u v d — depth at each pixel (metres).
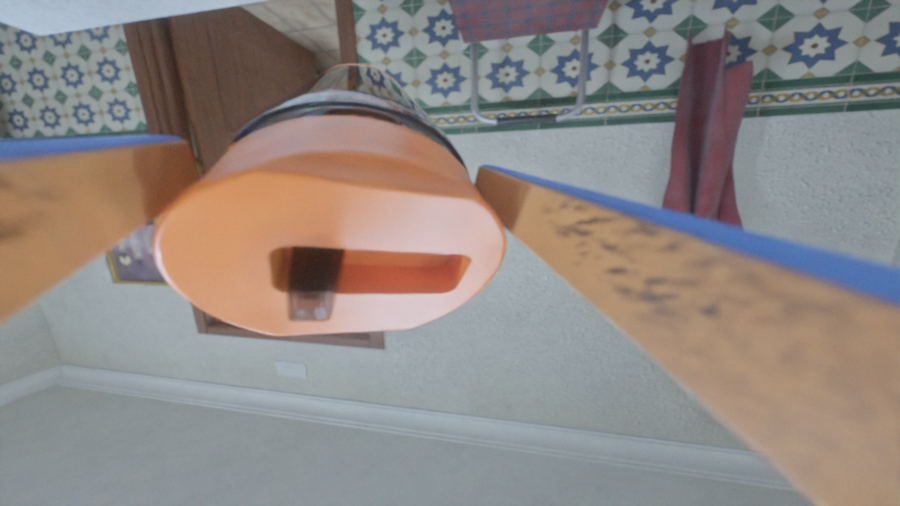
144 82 1.174
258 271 0.056
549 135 0.953
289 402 1.400
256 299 0.062
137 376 1.585
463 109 0.984
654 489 0.986
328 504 0.952
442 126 1.009
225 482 1.033
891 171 0.812
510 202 0.064
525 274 1.070
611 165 0.938
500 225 0.060
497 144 0.989
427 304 0.078
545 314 1.090
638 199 0.946
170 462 1.116
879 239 0.851
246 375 1.446
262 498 0.975
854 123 0.804
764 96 0.827
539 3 0.666
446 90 0.981
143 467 1.096
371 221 0.052
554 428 1.180
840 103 0.801
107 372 1.626
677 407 1.074
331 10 1.522
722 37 0.816
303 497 0.976
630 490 0.984
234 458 1.129
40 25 0.538
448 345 1.196
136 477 1.056
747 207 0.894
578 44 0.883
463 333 1.171
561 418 1.173
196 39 1.294
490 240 0.063
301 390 1.400
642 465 1.068
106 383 1.592
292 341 1.327
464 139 1.005
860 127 0.803
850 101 0.795
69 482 1.041
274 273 0.061
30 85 1.299
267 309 0.065
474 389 1.219
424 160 0.053
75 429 1.287
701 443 1.088
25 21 0.526
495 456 1.121
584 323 1.070
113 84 1.218
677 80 0.857
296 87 1.817
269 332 0.070
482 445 1.171
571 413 1.160
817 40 0.780
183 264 0.051
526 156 0.980
